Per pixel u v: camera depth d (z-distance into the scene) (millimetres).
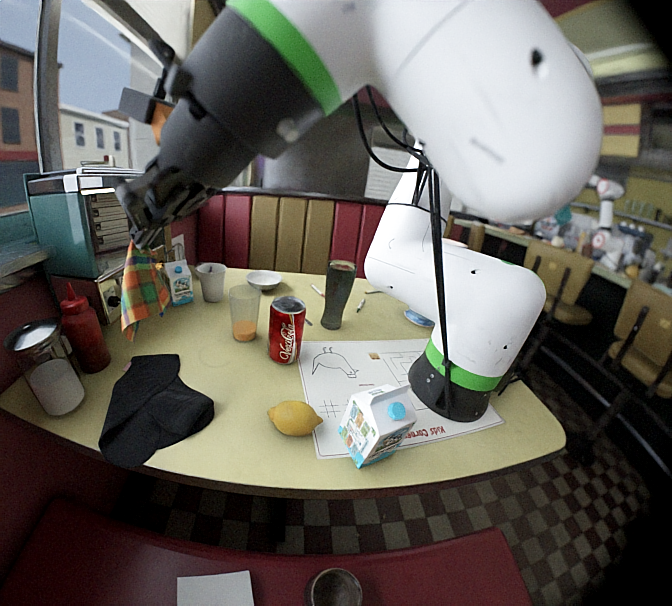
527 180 74
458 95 78
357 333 521
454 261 296
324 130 2968
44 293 381
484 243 2052
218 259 1273
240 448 267
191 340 466
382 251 396
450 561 253
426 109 96
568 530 349
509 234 1576
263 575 273
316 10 80
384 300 689
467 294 270
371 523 622
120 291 425
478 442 254
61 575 198
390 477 229
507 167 78
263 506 692
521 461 210
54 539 250
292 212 1185
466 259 288
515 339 232
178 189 182
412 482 220
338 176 3210
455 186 114
